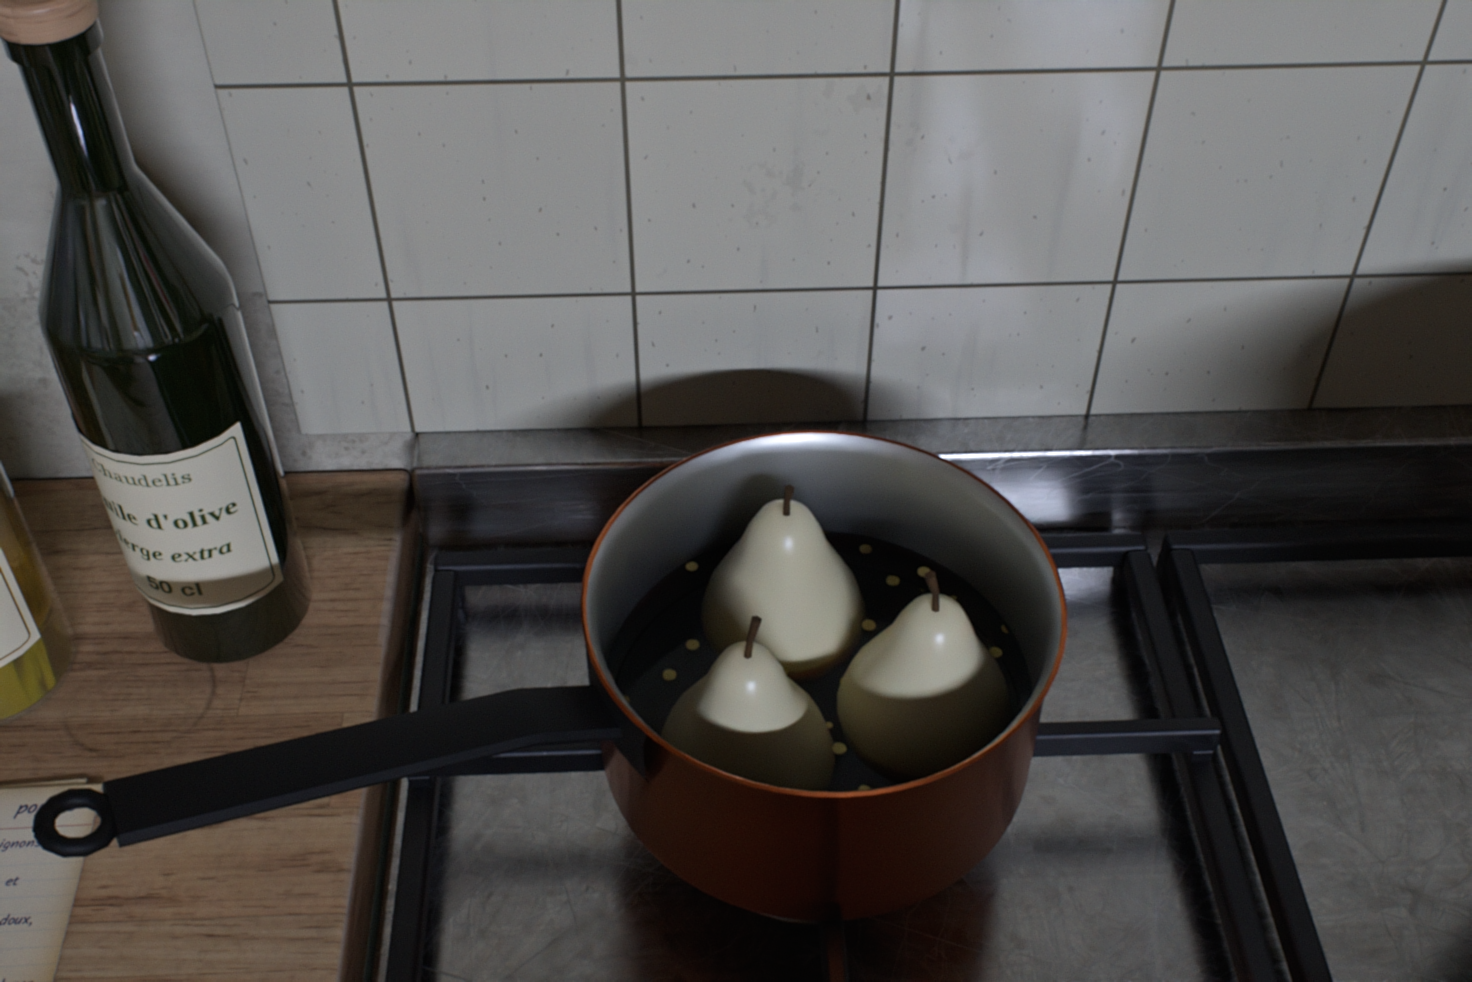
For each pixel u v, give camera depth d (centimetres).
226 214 66.2
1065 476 74.3
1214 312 71.0
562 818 65.6
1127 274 69.4
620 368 71.8
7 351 70.6
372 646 68.5
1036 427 74.4
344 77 61.4
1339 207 67.4
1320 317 71.5
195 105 62.7
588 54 61.1
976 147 64.7
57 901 59.7
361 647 68.5
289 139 63.1
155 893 60.4
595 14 60.0
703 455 62.2
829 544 62.0
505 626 72.6
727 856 55.5
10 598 62.1
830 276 68.8
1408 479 75.4
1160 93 63.3
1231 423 74.6
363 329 69.7
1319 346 72.6
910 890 56.8
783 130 63.7
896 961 61.3
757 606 60.6
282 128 62.8
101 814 47.5
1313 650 71.8
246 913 59.8
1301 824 65.6
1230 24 61.4
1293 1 60.8
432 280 68.0
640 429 74.2
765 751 55.7
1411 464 74.7
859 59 61.7
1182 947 61.8
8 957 58.2
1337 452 74.0
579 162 64.4
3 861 60.9
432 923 62.3
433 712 52.7
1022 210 66.8
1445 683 70.6
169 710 66.2
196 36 60.7
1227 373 73.5
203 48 61.1
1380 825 65.6
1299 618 73.1
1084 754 63.9
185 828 47.8
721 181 65.3
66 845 46.3
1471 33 62.1
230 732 65.4
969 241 67.8
